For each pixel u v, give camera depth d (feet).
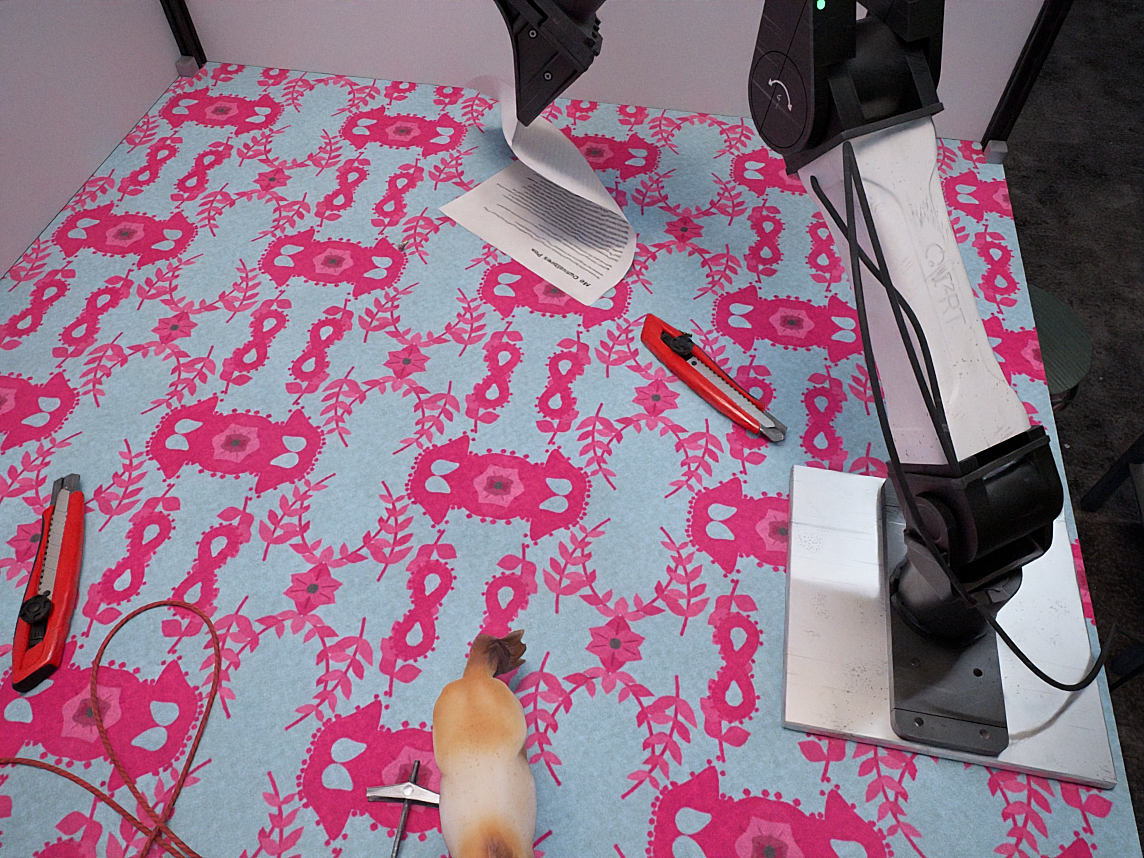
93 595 1.980
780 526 2.087
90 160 2.947
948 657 1.807
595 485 2.163
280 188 2.918
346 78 3.346
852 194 1.411
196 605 1.963
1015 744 1.727
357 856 1.639
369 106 3.225
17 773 1.736
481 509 2.120
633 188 2.911
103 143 2.998
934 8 1.486
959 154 3.023
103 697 1.832
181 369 2.410
